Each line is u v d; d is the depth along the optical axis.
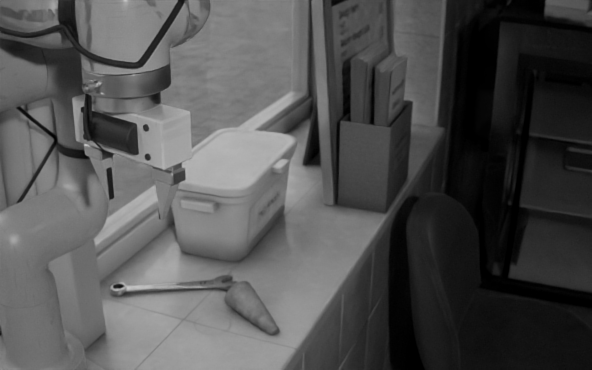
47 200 0.856
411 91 2.032
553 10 1.745
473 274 1.810
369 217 1.508
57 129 0.883
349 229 1.458
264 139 1.480
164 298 1.213
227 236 1.302
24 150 0.956
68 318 1.050
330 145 1.505
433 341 1.444
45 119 0.927
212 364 1.052
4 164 0.987
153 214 1.402
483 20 2.679
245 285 1.179
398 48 2.001
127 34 0.576
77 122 0.664
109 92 0.595
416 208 1.545
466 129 2.638
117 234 1.301
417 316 1.510
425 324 1.465
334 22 1.476
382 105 1.475
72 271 1.012
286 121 1.963
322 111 1.484
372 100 1.529
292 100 2.027
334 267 1.319
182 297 1.217
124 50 0.581
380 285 1.681
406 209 1.819
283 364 1.056
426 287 1.425
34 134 0.944
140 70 0.593
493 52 2.429
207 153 1.406
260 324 1.132
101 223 0.903
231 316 1.169
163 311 1.177
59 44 0.647
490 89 2.479
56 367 0.884
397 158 1.553
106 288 1.235
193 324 1.145
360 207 1.541
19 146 0.963
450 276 1.726
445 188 2.372
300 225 1.471
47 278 0.853
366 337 1.637
